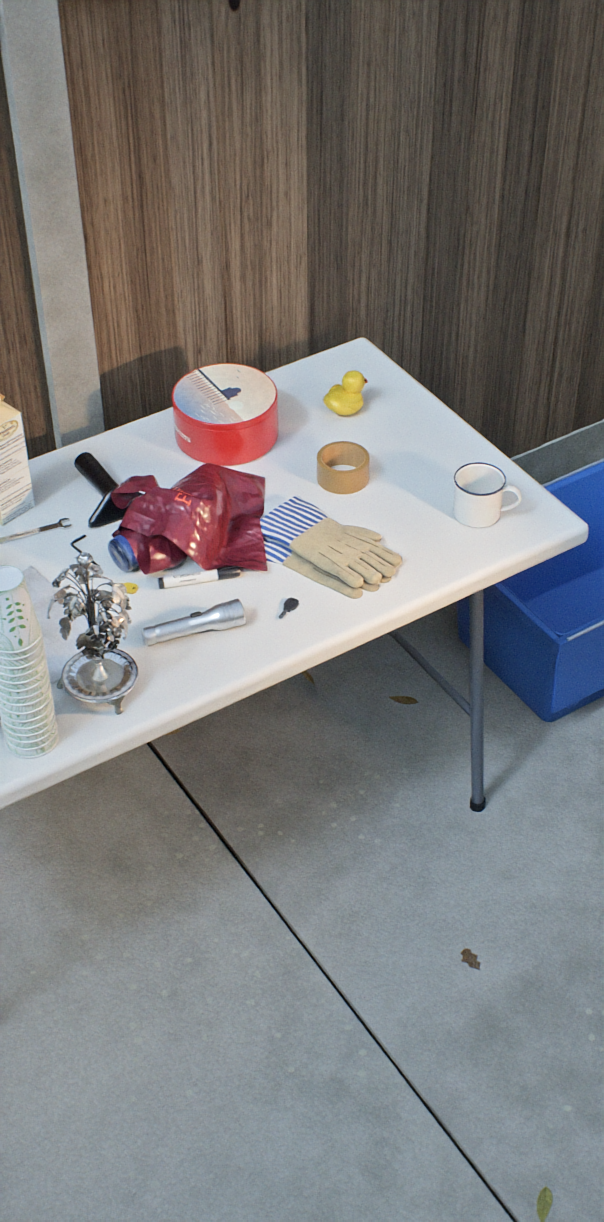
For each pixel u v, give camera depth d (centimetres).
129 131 277.2
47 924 310.1
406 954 304.6
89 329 293.6
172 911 312.1
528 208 341.6
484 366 364.4
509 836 324.9
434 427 301.9
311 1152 275.7
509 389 373.7
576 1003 296.7
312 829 326.5
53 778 243.0
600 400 395.1
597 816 328.5
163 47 271.2
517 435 385.8
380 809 330.1
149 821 328.2
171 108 279.1
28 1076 286.5
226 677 255.2
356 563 270.7
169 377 315.1
